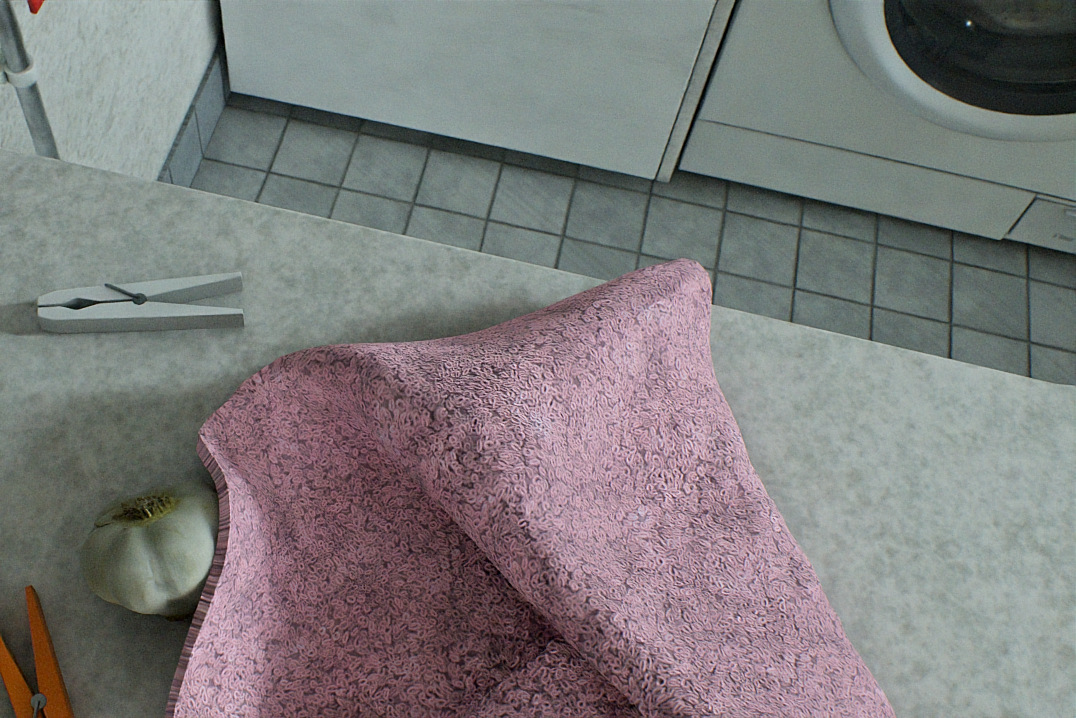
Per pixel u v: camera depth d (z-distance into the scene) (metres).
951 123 1.315
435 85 1.502
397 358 0.367
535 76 1.441
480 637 0.362
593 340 0.366
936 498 0.387
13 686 0.352
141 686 0.361
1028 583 0.372
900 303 1.488
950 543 0.380
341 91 1.560
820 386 0.409
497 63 1.440
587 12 1.334
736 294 1.497
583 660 0.345
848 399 0.406
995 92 1.287
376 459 0.390
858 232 1.542
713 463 0.369
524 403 0.350
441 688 0.355
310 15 1.458
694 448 0.369
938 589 0.372
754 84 1.412
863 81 1.360
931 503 0.387
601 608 0.325
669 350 0.377
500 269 0.434
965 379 0.409
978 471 0.392
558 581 0.330
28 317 0.427
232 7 1.483
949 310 1.484
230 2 1.476
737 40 1.364
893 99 1.315
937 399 0.406
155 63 1.370
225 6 1.485
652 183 1.588
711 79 1.427
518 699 0.339
